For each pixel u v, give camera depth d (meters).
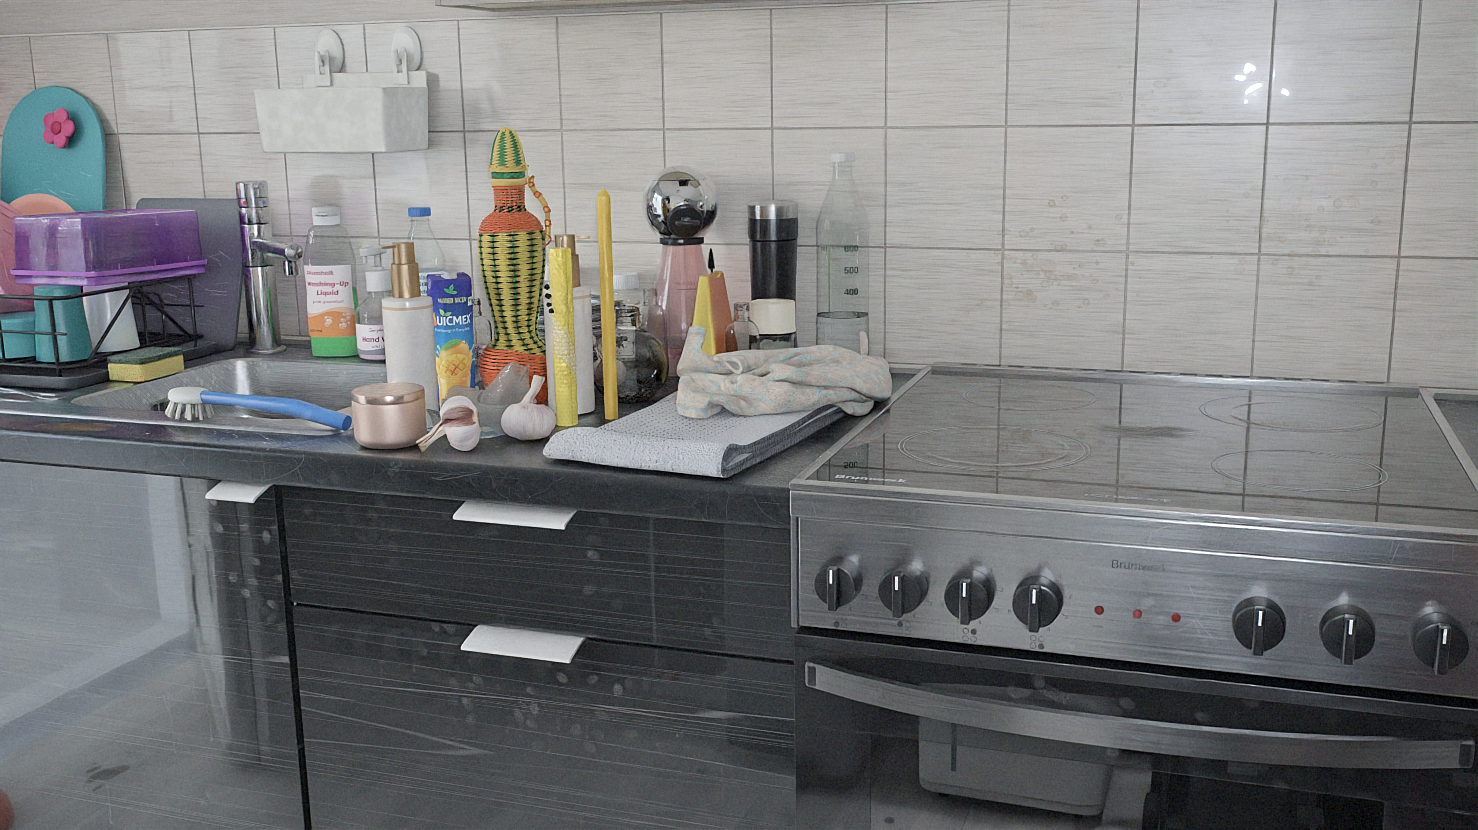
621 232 1.991
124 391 1.876
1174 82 1.712
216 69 2.153
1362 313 1.698
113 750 1.716
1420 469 1.311
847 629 1.312
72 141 2.239
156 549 1.627
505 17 1.980
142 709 1.687
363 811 1.616
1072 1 1.731
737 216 1.930
